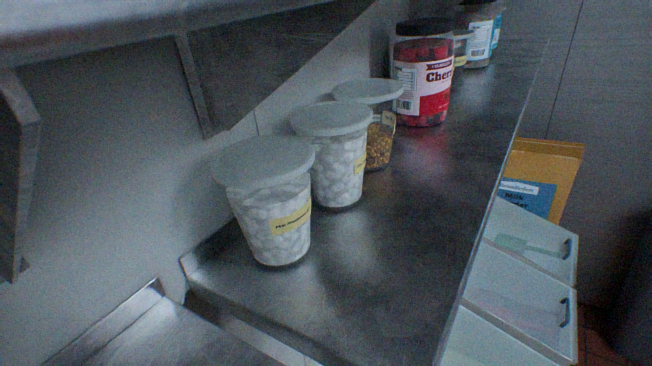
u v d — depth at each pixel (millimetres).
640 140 1495
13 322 288
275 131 523
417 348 318
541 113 1637
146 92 342
